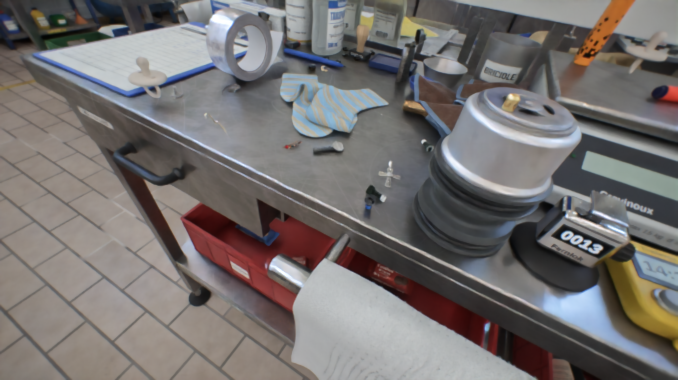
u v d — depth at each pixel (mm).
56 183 1400
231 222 951
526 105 179
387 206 267
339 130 350
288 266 231
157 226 726
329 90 414
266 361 925
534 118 168
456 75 481
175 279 1099
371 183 289
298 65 514
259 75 451
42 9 2791
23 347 886
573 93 300
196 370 888
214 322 998
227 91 409
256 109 378
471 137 185
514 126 166
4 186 1352
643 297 200
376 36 781
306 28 585
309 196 267
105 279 1071
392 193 281
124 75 403
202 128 332
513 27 1946
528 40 449
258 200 338
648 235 255
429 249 234
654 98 313
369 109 412
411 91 478
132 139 414
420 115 415
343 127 345
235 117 358
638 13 399
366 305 200
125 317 980
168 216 1320
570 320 200
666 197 255
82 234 1203
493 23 611
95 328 945
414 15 2247
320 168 299
